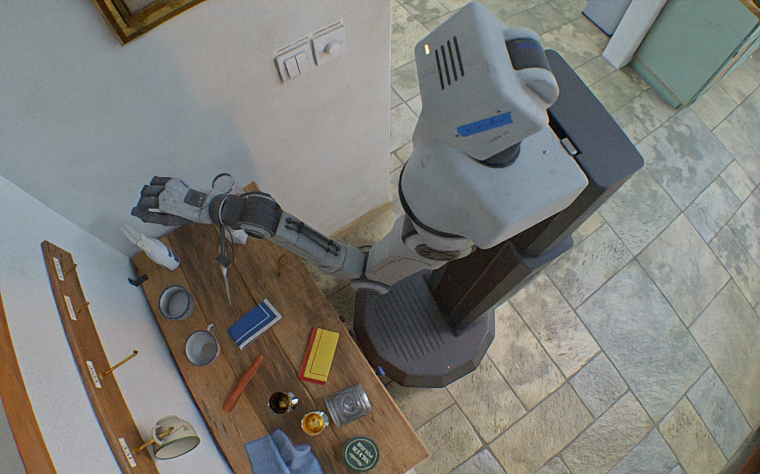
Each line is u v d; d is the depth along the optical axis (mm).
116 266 1026
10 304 524
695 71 2003
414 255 741
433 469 1652
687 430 1664
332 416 907
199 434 922
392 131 2225
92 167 809
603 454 1650
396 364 1563
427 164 523
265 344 1041
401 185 568
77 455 489
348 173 1562
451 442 1692
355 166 1549
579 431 1692
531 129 379
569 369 1792
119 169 868
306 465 934
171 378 971
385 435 964
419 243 633
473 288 1158
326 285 1936
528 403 1744
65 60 583
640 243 2001
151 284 1094
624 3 2239
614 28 2439
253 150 1125
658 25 2050
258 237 803
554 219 632
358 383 962
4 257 562
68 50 573
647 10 1969
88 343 669
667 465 1613
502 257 876
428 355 1573
